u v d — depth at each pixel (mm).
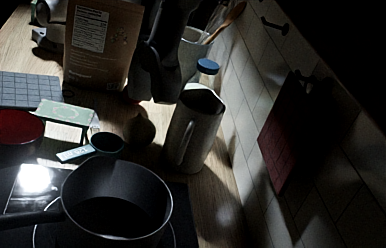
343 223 523
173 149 844
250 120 885
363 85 187
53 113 818
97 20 963
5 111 784
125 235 618
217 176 901
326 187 570
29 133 804
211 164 930
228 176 912
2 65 1024
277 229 682
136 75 876
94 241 516
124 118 983
